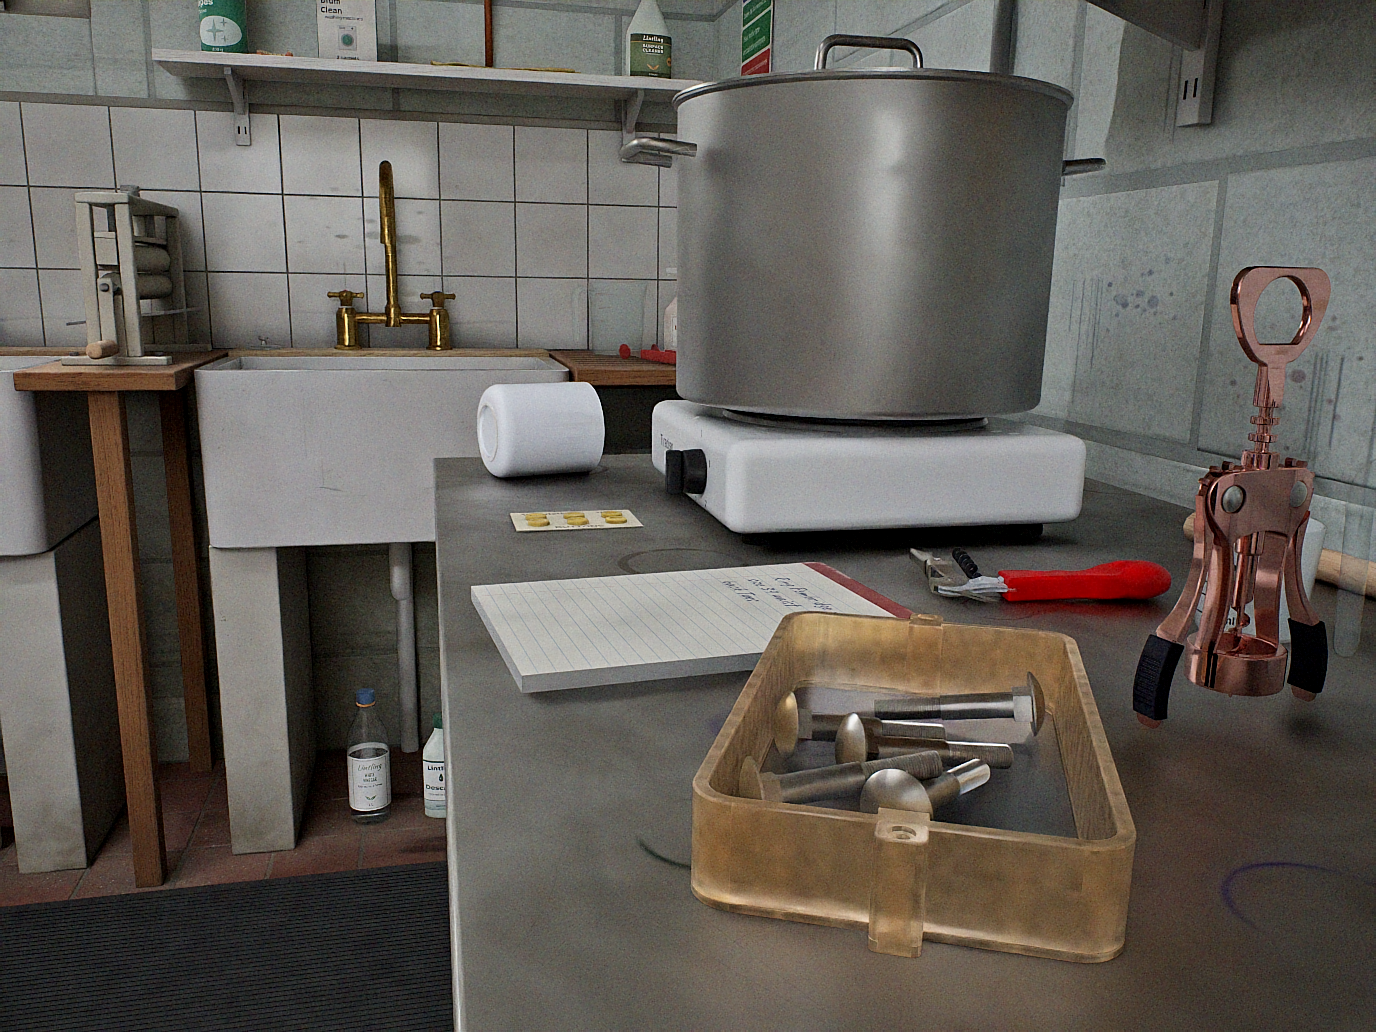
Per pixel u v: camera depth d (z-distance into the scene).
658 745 0.423
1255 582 0.465
